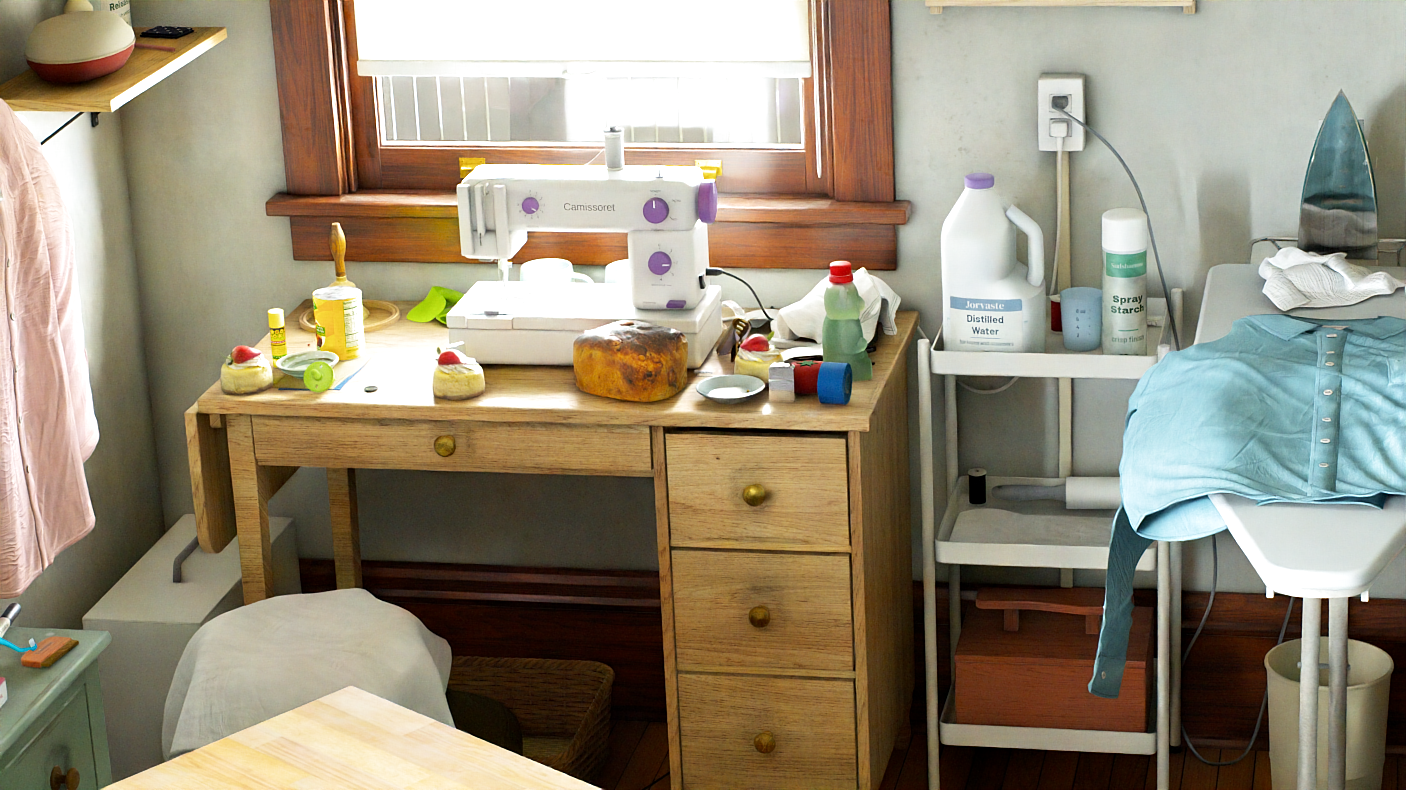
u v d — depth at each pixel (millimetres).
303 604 4733
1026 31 4902
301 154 5201
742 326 4836
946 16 4920
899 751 5253
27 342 4119
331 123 5172
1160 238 4968
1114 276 4686
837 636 4737
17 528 4044
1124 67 4889
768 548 4720
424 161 5214
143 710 5034
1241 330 4415
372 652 4540
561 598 5374
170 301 5362
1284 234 4925
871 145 4995
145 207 5313
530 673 5323
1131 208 4704
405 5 5110
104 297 5222
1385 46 4796
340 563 5360
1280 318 4433
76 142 5093
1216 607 5140
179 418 5433
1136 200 4956
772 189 5105
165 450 5459
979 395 5118
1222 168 4910
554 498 5337
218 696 4503
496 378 4824
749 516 4701
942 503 5194
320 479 5416
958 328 4761
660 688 5393
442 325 5092
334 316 4908
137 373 5370
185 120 5245
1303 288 4537
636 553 5339
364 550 5444
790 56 5005
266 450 4833
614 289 4947
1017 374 4743
